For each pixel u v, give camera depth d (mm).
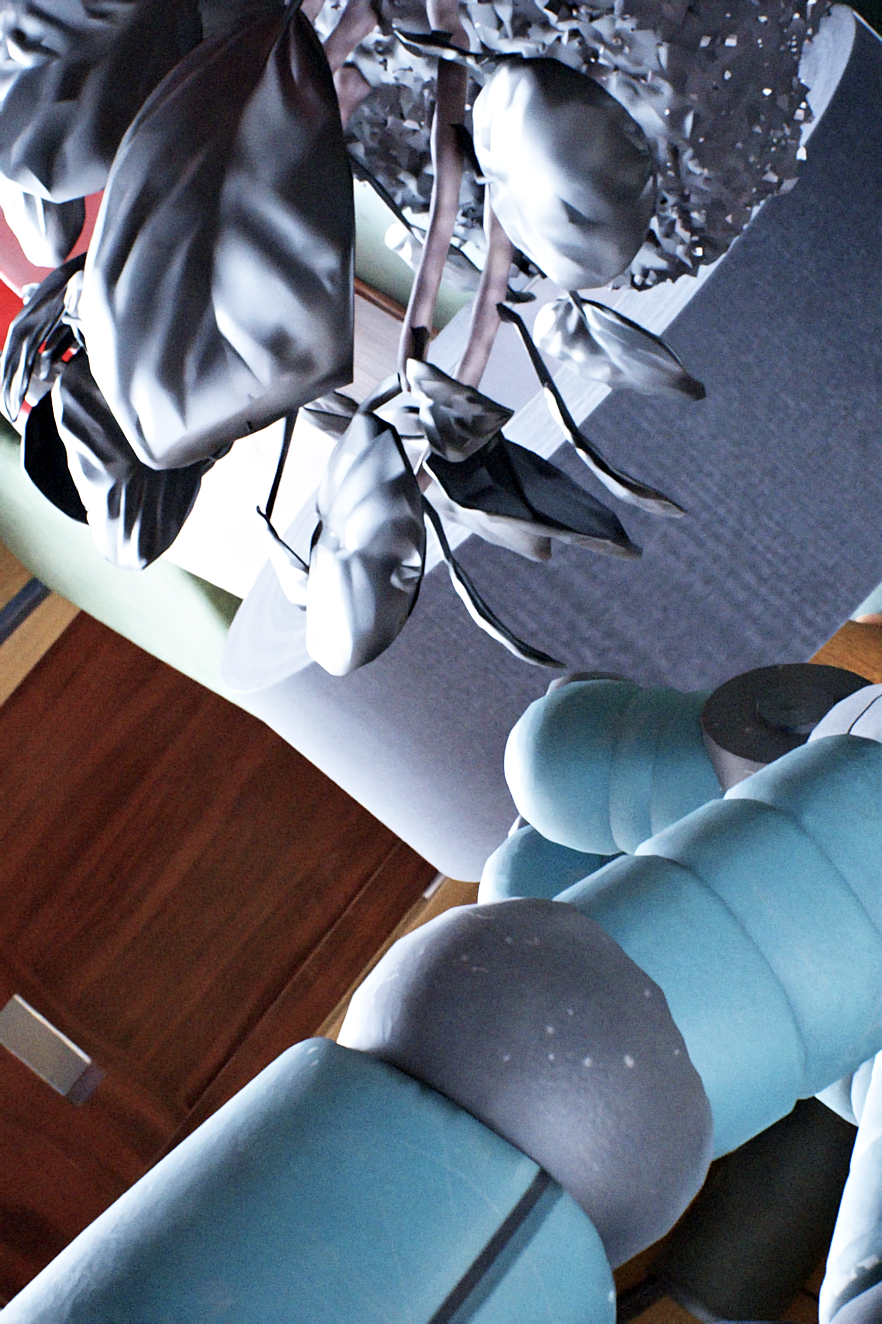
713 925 134
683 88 328
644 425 407
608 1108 129
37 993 3667
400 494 295
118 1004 3799
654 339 363
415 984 132
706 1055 132
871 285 417
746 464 410
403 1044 131
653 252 367
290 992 4026
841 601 416
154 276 304
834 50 448
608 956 132
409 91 377
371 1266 122
